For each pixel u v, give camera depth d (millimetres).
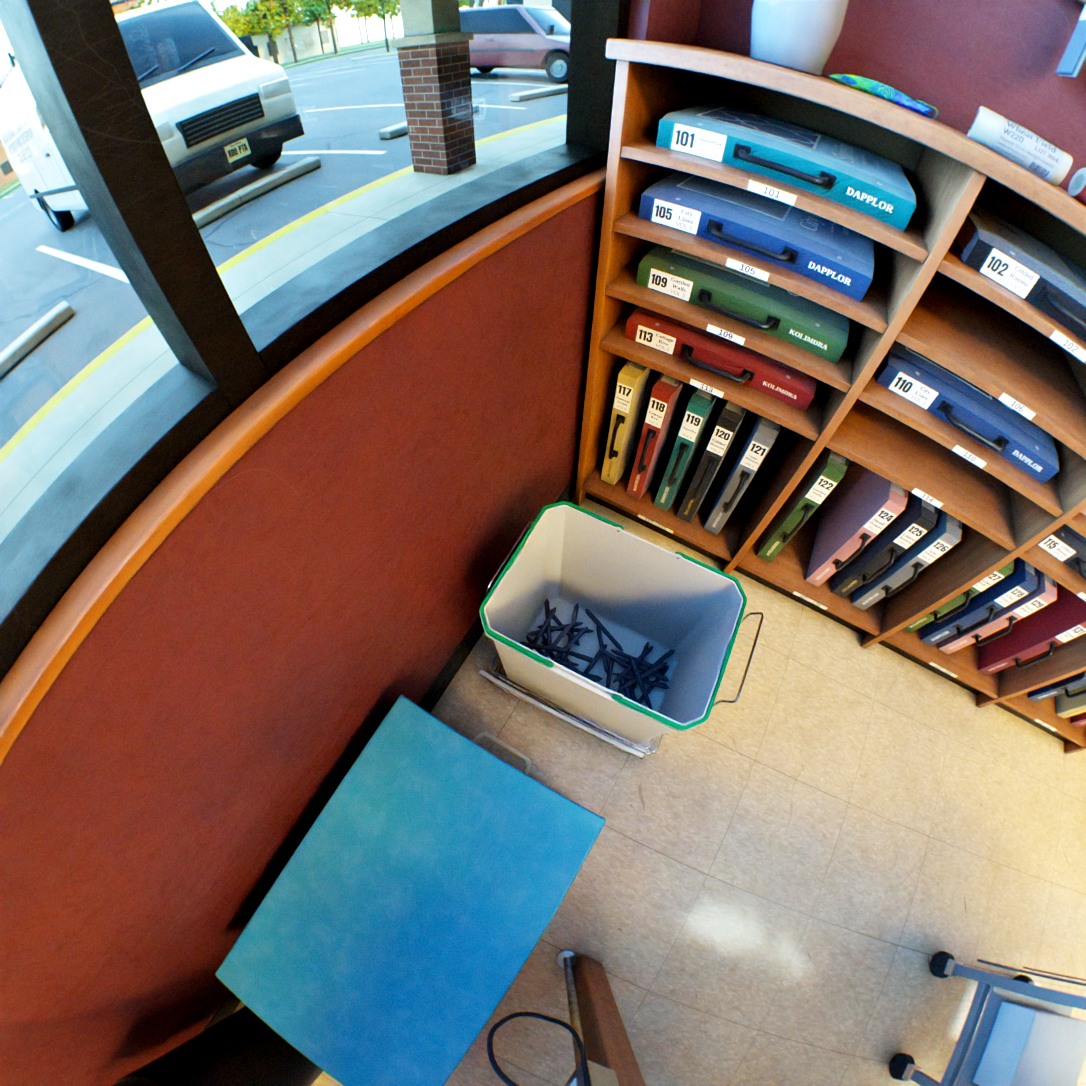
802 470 849
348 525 500
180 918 403
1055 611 792
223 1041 399
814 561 1158
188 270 237
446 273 443
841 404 695
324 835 586
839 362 696
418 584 730
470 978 488
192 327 261
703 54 393
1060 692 858
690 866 877
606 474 1290
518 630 1026
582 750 1023
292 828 635
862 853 864
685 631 998
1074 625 711
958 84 452
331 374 373
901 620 1002
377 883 556
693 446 1044
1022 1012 400
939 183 453
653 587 912
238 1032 439
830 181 482
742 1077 587
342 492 466
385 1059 403
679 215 640
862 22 463
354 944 500
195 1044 367
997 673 1006
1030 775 914
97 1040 250
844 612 1117
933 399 627
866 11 444
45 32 78
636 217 681
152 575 281
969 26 364
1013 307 418
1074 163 410
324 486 436
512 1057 631
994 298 428
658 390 960
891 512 844
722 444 978
